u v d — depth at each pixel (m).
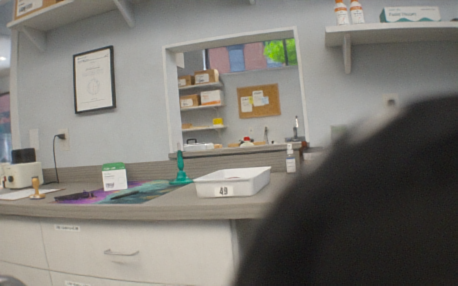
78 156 1.757
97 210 0.988
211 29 1.551
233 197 0.973
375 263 0.164
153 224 0.966
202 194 0.997
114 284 1.012
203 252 0.932
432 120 0.169
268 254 0.165
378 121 0.172
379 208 0.164
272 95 5.139
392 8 1.160
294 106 5.080
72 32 1.747
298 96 5.059
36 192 1.190
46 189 1.459
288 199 0.169
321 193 0.163
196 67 5.433
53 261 1.074
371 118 0.174
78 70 1.723
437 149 0.169
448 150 0.170
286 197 0.170
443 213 0.169
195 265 0.940
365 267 0.164
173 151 1.618
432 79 1.309
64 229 1.051
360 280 0.164
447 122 0.171
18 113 1.860
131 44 1.655
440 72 1.297
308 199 0.164
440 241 0.171
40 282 1.100
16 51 1.846
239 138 5.306
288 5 1.458
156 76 1.626
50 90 1.795
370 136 0.167
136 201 1.027
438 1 1.275
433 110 0.171
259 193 0.998
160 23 1.613
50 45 1.790
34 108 1.831
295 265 0.164
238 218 0.882
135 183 1.509
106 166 1.349
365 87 1.392
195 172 1.574
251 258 0.171
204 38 1.555
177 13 1.589
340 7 1.227
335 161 0.166
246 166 1.515
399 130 0.167
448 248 0.173
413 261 0.169
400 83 1.350
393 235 0.164
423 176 0.166
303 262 0.164
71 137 1.765
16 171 1.531
